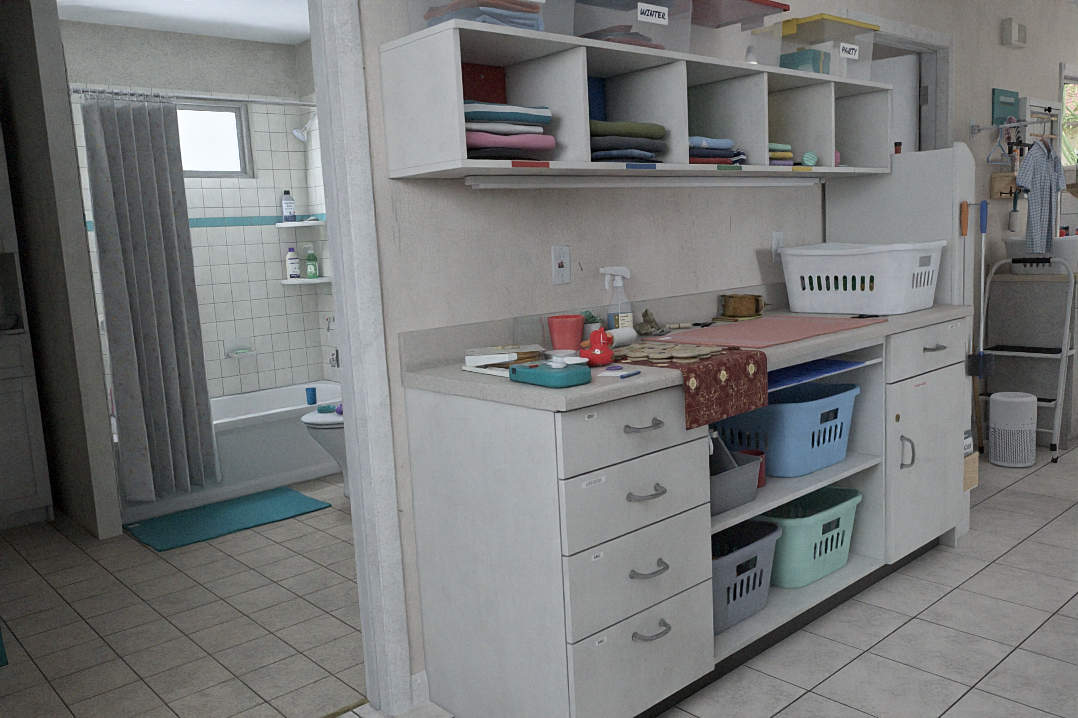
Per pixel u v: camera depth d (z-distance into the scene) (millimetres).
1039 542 3308
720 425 2805
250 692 2496
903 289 2949
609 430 1952
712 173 2732
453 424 2140
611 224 2763
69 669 2693
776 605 2608
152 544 3775
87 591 3314
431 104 2035
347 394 2254
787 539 2673
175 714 2403
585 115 2228
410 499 2327
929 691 2316
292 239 5359
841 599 2862
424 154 2081
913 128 4340
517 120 2154
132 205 3952
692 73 2685
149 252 4040
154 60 4765
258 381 5280
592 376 2039
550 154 2335
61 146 3694
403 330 2276
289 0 4328
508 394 1956
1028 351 4426
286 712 2378
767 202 3318
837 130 3415
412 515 2335
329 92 2143
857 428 2915
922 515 3038
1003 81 4684
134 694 2519
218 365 5108
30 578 3481
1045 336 4535
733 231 3189
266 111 5194
